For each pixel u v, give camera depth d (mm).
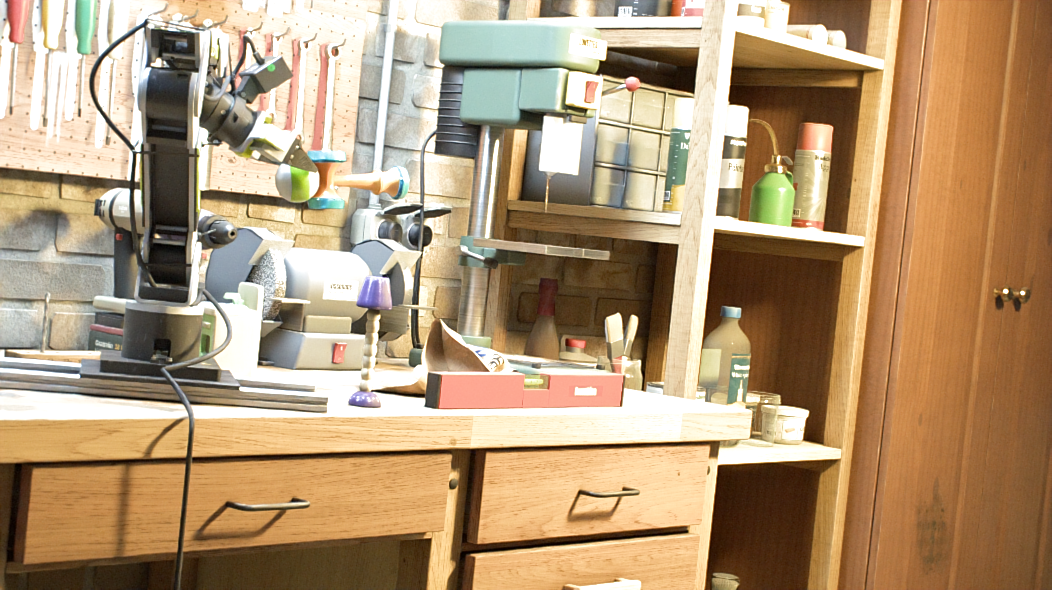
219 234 2579
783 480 3511
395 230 3020
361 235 3028
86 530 1931
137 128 2656
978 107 3483
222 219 2610
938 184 3396
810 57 3242
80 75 2545
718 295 3632
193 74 2018
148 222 2150
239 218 2874
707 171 2948
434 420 2298
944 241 3437
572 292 3505
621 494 2561
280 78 2324
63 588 2693
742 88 3613
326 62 2915
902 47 3372
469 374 2389
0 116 2485
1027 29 3597
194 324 2172
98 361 2242
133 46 2636
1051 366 3835
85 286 2668
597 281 3552
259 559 2671
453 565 2404
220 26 2750
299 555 2611
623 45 3085
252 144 2325
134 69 2641
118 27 2576
